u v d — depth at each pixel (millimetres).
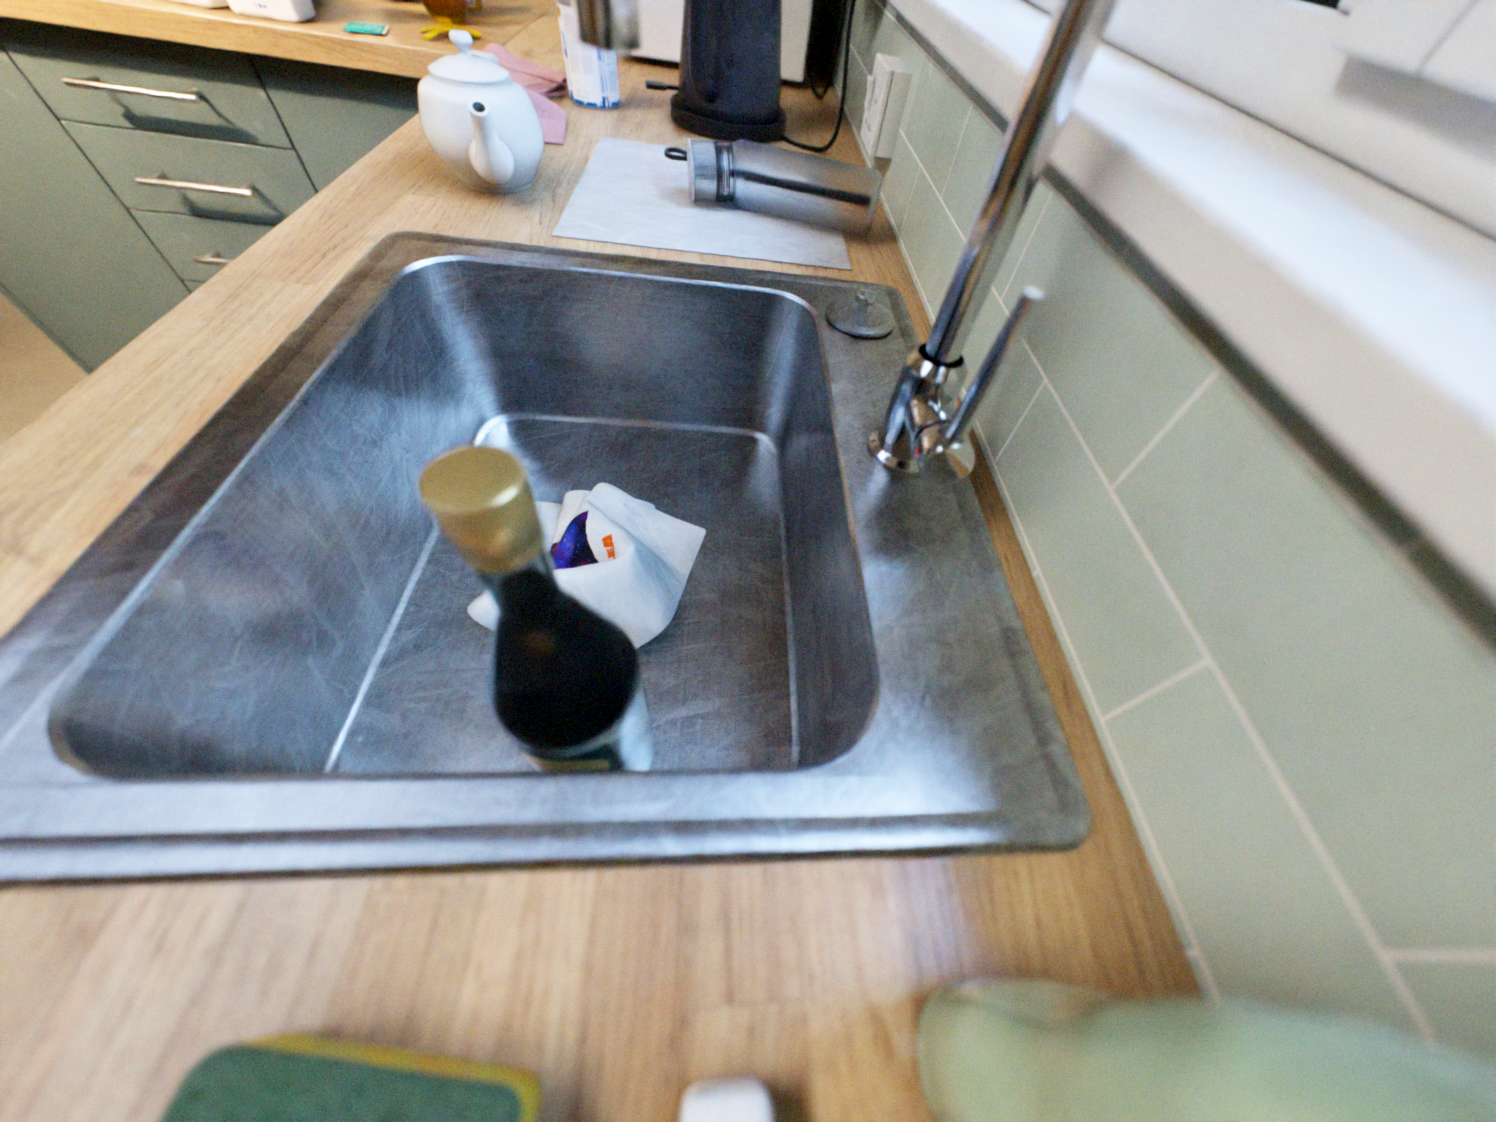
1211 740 220
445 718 404
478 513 162
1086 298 306
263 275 433
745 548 541
